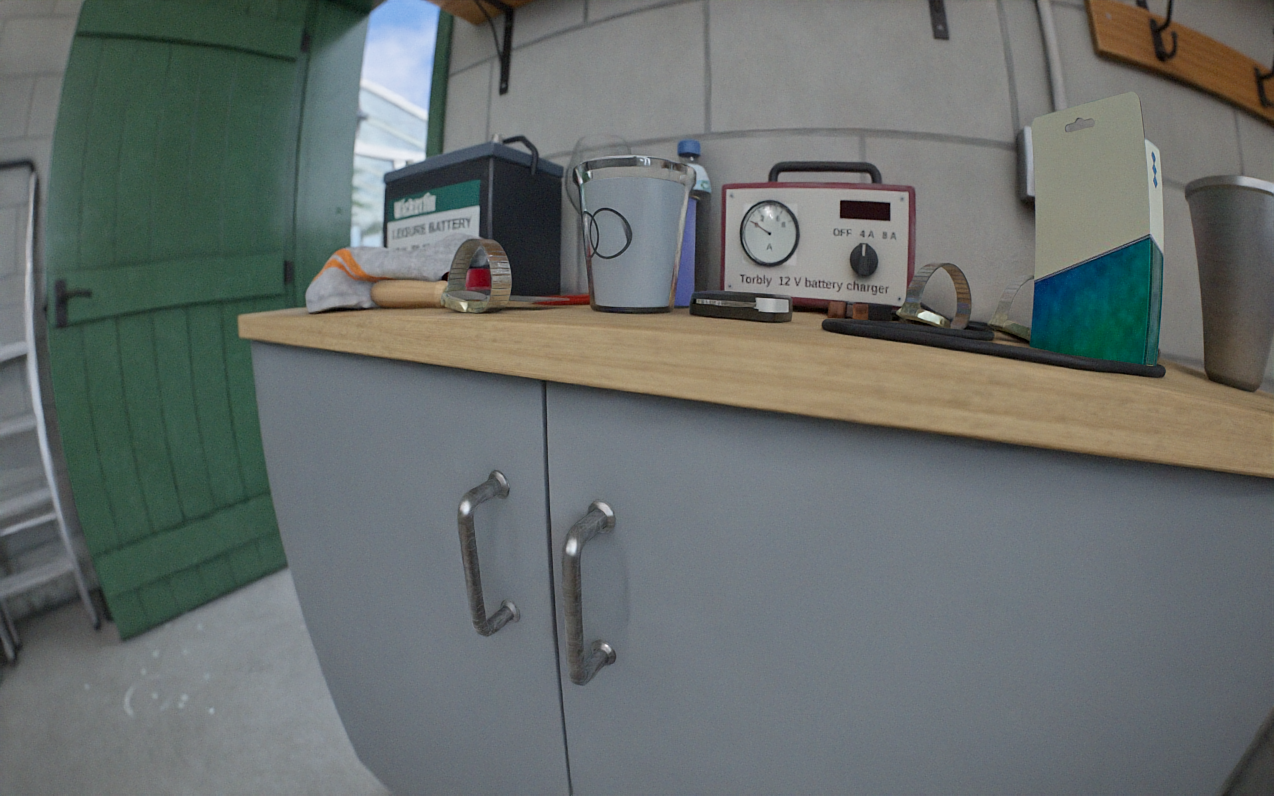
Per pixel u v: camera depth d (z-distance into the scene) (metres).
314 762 0.706
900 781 0.206
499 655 0.347
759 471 0.223
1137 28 0.272
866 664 0.210
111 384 0.775
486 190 0.544
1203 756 0.089
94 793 0.297
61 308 0.585
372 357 0.360
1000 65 0.418
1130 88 0.318
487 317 0.273
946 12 0.435
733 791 0.263
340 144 1.445
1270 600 0.073
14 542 0.539
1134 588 0.133
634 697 0.286
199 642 0.905
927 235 0.518
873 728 0.211
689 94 0.630
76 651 0.592
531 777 0.371
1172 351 0.354
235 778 0.575
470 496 0.280
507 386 0.289
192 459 1.050
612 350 0.229
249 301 1.208
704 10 0.592
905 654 0.199
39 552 0.645
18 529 0.520
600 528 0.260
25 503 0.541
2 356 0.482
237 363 1.191
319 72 1.278
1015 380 0.147
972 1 0.411
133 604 0.803
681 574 0.253
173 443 0.985
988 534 0.173
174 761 0.522
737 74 0.592
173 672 0.756
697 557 0.246
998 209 0.465
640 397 0.247
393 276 0.411
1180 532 0.118
